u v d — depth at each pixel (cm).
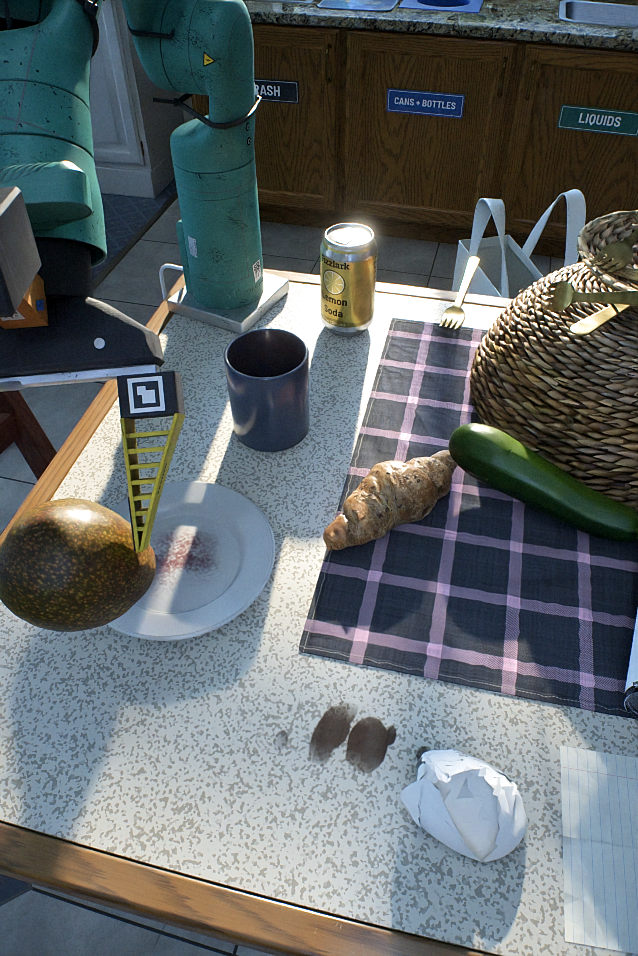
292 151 231.2
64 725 50.8
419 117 212.9
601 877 43.4
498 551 61.4
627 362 60.5
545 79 196.0
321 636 55.7
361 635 55.8
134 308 222.0
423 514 63.4
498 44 192.4
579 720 50.7
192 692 52.6
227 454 70.2
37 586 34.6
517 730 50.3
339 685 52.9
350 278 77.1
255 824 46.0
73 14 33.9
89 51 35.9
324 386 77.5
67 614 35.5
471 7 202.4
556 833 45.3
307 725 50.7
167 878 43.6
